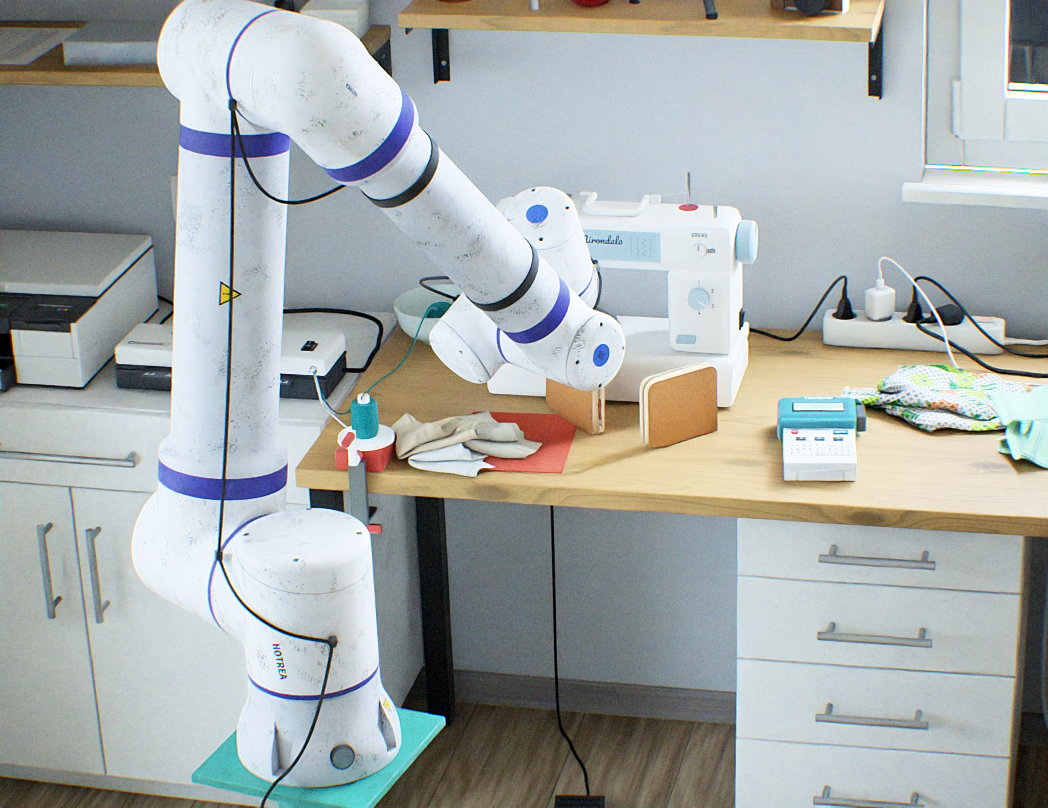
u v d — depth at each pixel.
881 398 3.622
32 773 4.173
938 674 3.478
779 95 3.854
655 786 4.114
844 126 3.849
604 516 4.202
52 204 4.211
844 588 3.459
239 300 2.917
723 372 3.636
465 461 3.505
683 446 3.554
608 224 3.627
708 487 3.427
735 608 4.213
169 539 3.015
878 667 3.502
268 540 2.911
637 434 3.598
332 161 2.817
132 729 4.007
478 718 4.339
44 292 3.921
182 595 3.022
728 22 3.622
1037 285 3.876
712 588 4.208
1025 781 4.073
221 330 2.925
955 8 3.818
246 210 2.887
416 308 3.996
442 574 4.190
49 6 4.071
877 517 3.357
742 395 3.714
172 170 4.136
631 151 3.944
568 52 3.904
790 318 3.991
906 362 3.808
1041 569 4.059
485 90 3.959
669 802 4.067
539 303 3.071
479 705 4.380
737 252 3.616
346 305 4.159
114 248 4.056
